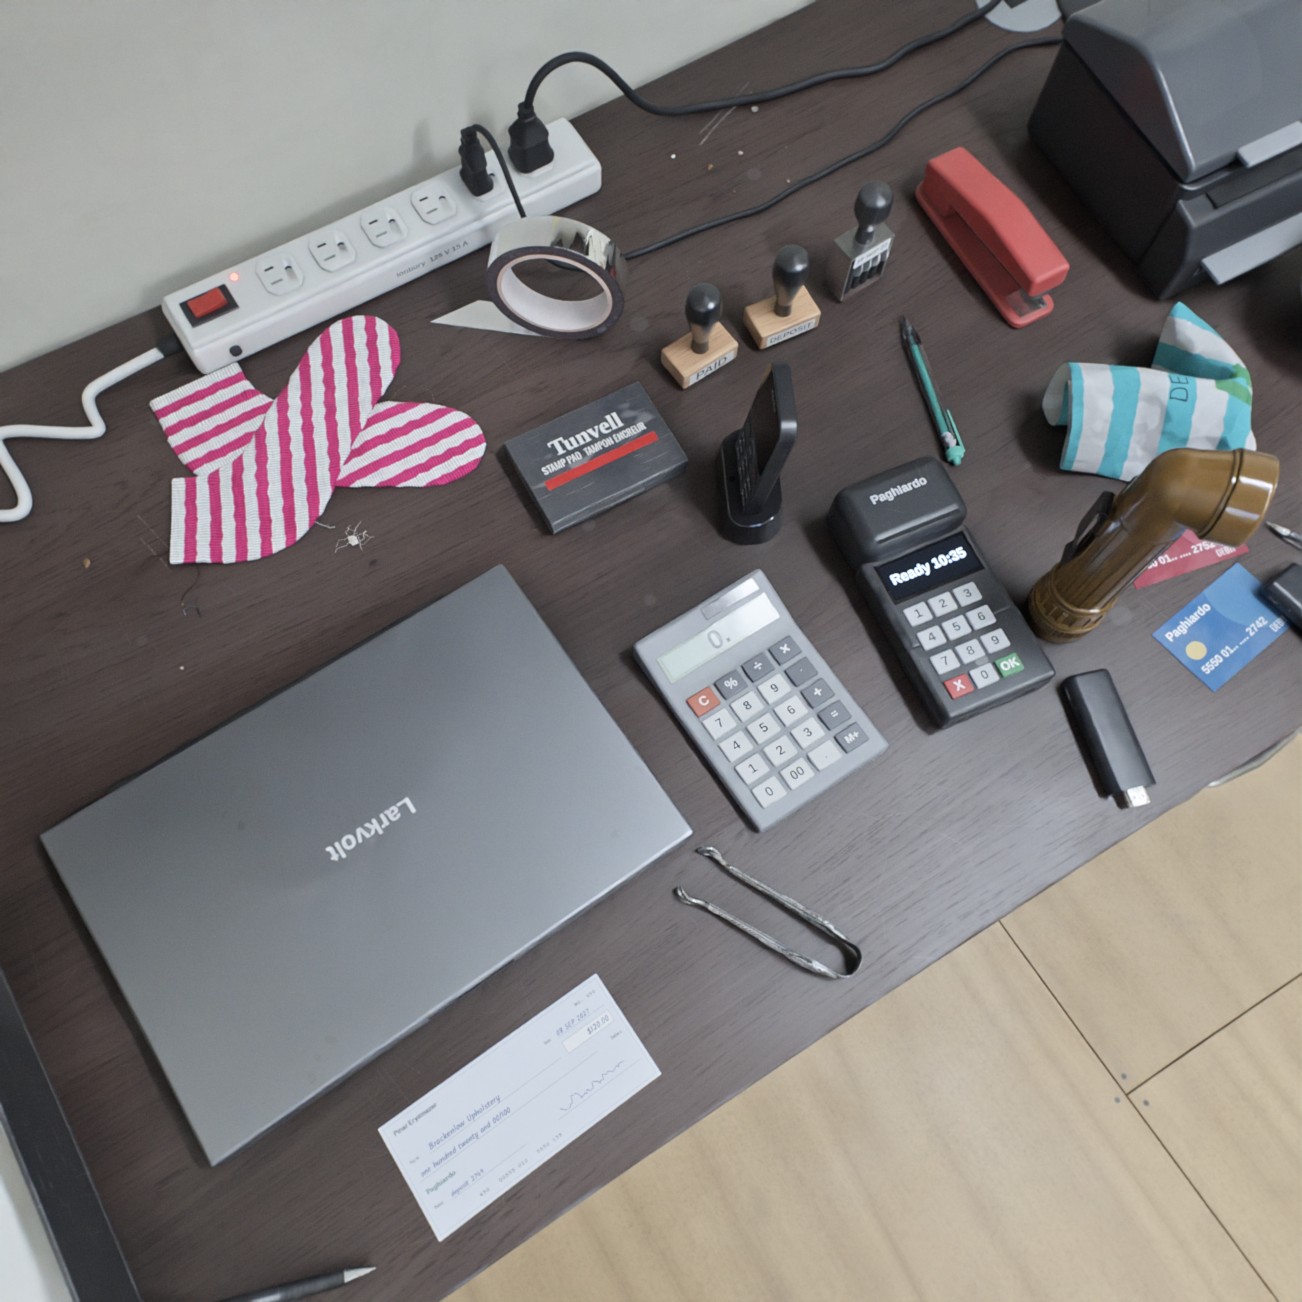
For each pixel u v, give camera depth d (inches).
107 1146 26.09
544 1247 51.22
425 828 27.68
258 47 29.58
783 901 27.70
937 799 29.15
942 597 29.74
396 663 29.15
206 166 31.56
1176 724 29.97
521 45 33.92
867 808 29.04
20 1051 25.97
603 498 31.22
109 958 26.53
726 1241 51.42
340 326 33.66
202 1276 25.24
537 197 34.31
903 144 36.51
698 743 29.14
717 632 29.84
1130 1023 54.97
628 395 32.37
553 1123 26.33
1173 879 57.38
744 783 28.72
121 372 32.59
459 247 34.18
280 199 33.75
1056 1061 54.30
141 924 26.80
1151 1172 52.78
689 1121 26.42
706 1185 52.17
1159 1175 52.75
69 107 28.32
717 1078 26.74
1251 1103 53.89
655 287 34.52
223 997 26.26
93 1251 24.25
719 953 27.72
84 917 26.85
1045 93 34.91
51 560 31.04
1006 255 32.99
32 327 32.93
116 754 29.21
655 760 29.38
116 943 26.65
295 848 27.46
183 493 31.67
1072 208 35.72
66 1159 25.24
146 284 33.73
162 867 27.26
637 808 27.93
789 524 31.82
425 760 28.27
